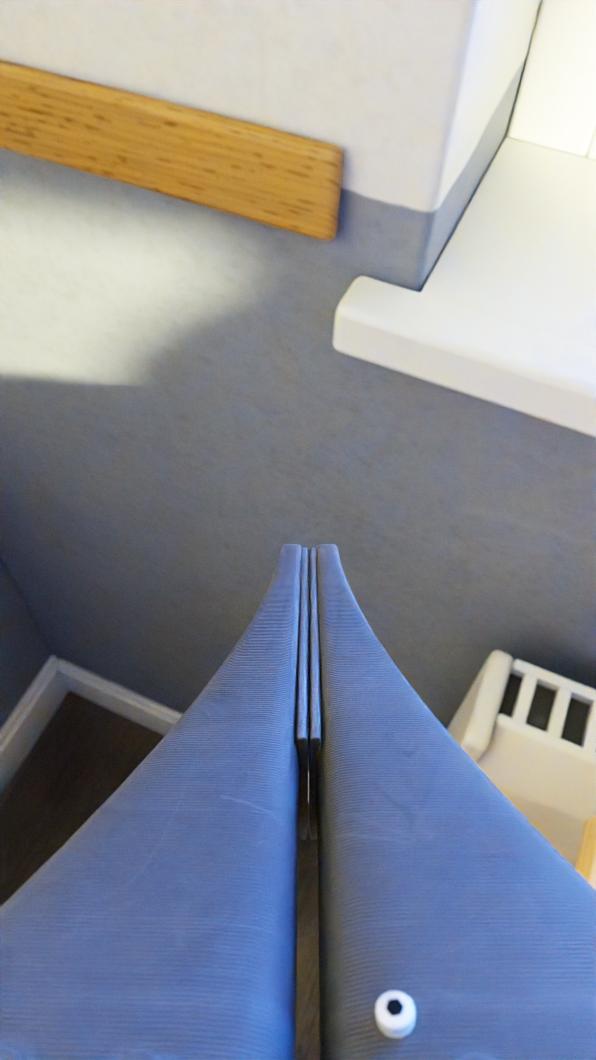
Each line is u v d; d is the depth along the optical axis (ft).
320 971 0.207
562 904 0.193
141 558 2.216
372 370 1.270
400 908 0.193
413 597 1.760
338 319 1.088
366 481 1.504
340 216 1.069
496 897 0.196
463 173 1.102
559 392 1.022
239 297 1.268
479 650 1.819
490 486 1.366
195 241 1.214
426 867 0.206
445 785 0.237
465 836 0.216
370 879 0.203
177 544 2.052
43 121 1.113
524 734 1.486
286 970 0.185
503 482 1.344
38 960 0.178
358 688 0.289
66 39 1.030
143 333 1.441
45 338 1.584
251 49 0.937
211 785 0.238
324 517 1.661
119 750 3.446
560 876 0.203
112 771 3.390
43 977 0.174
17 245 1.397
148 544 2.126
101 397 1.665
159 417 1.632
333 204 1.027
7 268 1.460
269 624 0.338
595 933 0.185
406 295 1.092
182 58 0.983
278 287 1.216
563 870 0.206
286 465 1.574
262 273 1.208
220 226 1.170
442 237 1.131
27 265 1.429
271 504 1.710
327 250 1.123
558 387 1.017
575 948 0.181
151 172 1.104
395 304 1.080
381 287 1.101
